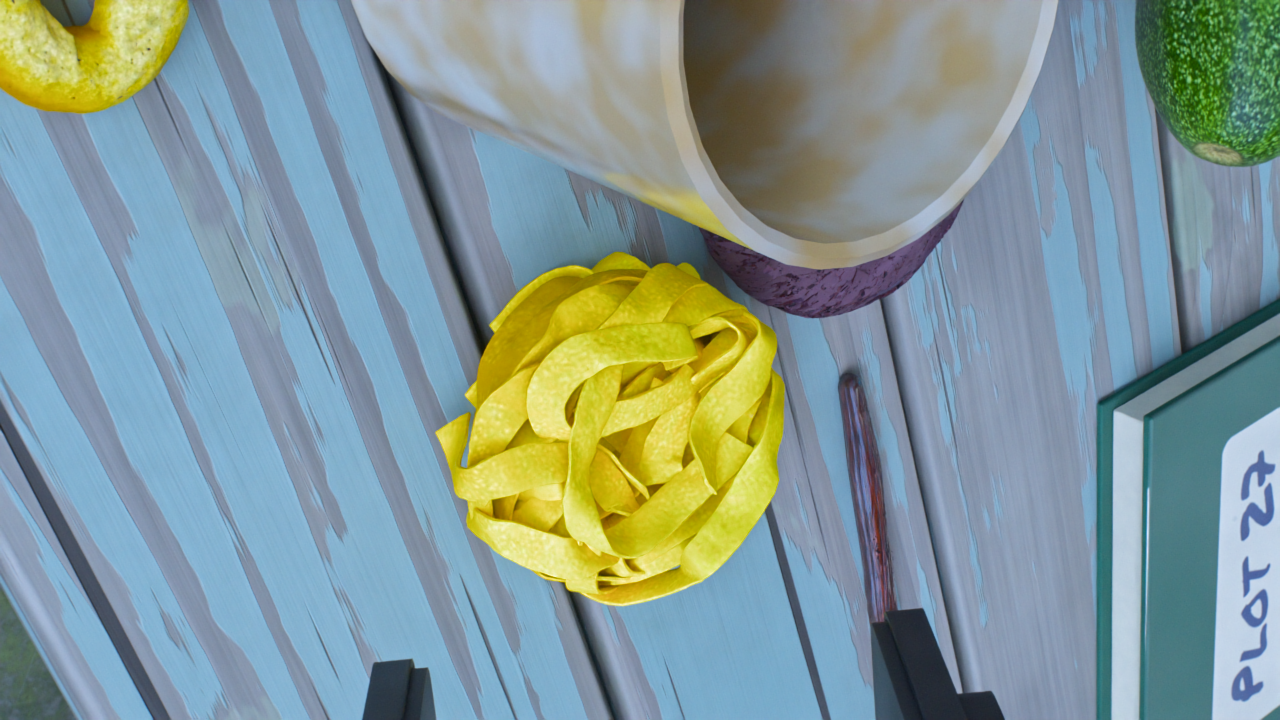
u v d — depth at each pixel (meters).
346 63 0.332
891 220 0.298
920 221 0.298
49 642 0.332
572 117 0.282
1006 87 0.305
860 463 0.444
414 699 0.245
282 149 0.329
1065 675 0.537
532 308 0.362
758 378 0.369
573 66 0.274
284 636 0.361
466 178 0.355
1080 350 0.494
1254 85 0.405
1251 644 0.561
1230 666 0.557
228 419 0.339
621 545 0.358
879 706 0.255
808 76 0.333
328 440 0.354
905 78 0.319
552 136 0.294
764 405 0.377
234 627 0.353
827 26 0.334
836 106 0.326
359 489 0.362
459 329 0.365
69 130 0.304
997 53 0.308
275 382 0.343
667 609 0.426
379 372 0.356
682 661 0.434
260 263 0.333
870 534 0.454
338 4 0.327
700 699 0.442
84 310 0.315
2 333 0.307
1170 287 0.511
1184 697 0.545
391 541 0.370
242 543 0.349
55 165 0.304
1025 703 0.529
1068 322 0.487
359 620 0.371
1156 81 0.421
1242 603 0.550
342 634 0.370
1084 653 0.540
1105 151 0.475
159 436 0.331
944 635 0.495
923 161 0.308
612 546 0.356
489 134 0.326
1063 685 0.538
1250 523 0.539
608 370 0.353
